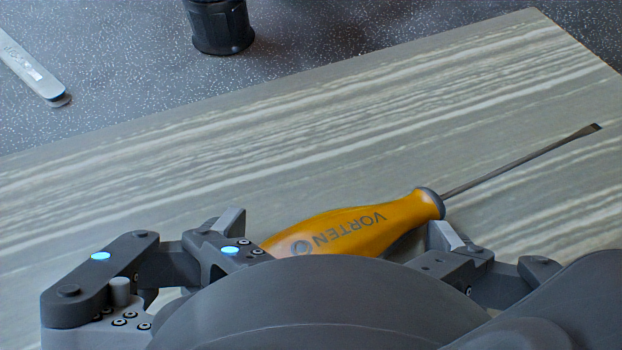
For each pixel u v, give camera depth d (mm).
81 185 256
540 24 323
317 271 86
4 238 238
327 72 301
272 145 268
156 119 282
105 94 297
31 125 283
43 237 238
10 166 264
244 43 314
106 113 287
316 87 294
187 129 277
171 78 304
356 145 267
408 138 268
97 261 146
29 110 290
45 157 267
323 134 272
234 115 282
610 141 264
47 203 249
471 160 258
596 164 255
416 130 272
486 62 303
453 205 242
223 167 260
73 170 262
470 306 88
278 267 90
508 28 321
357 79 297
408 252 228
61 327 119
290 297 76
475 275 157
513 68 299
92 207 247
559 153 260
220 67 308
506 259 225
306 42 320
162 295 219
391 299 77
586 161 256
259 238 234
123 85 301
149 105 290
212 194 250
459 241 185
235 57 313
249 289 83
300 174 256
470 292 154
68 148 271
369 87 292
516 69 298
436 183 250
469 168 255
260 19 336
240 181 254
